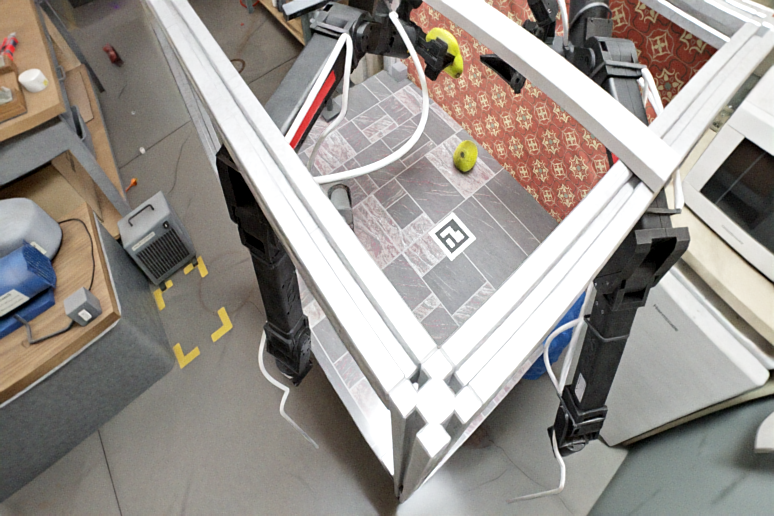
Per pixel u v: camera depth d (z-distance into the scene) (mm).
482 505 1390
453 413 212
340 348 803
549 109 809
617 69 469
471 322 235
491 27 356
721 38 449
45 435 1287
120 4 3164
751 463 783
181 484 1394
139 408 1526
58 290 1234
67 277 1259
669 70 554
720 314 863
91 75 2438
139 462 1422
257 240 520
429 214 960
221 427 1510
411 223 947
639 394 1157
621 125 296
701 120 329
